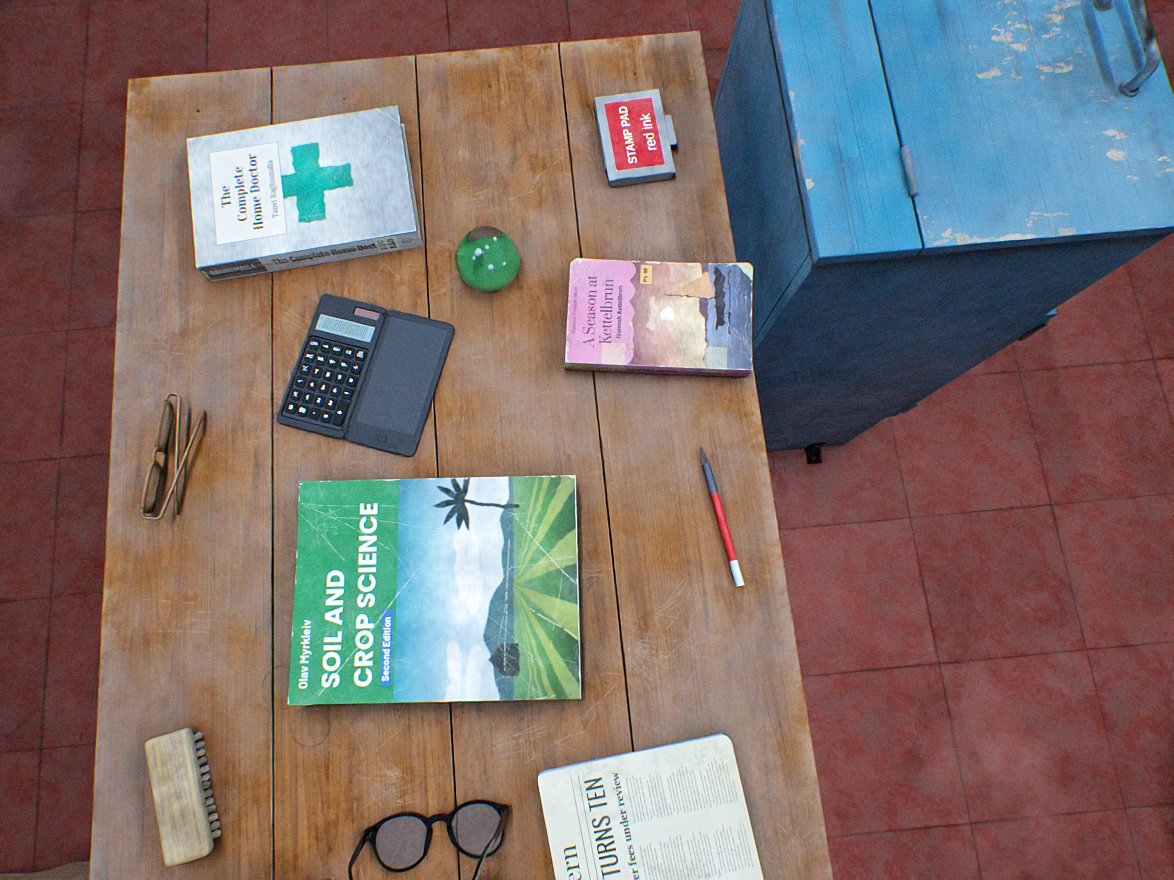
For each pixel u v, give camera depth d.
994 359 1.537
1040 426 1.504
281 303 0.779
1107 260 0.718
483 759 0.676
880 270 0.693
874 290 0.738
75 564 1.459
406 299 0.779
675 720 0.682
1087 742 1.368
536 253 0.790
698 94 0.832
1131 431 1.500
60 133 1.680
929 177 0.653
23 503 1.488
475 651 0.660
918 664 1.402
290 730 0.683
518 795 0.669
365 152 0.782
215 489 0.735
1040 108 0.668
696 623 0.701
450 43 1.724
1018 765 1.360
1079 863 1.322
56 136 1.678
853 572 1.441
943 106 0.669
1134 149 0.658
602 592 0.709
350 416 0.744
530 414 0.749
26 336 1.569
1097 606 1.423
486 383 0.757
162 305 0.780
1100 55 0.680
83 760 1.377
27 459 1.508
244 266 0.768
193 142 0.786
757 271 0.846
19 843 1.346
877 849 1.330
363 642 0.662
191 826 0.632
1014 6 0.693
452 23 1.736
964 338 0.910
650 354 0.732
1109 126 0.663
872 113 0.668
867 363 0.974
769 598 0.706
